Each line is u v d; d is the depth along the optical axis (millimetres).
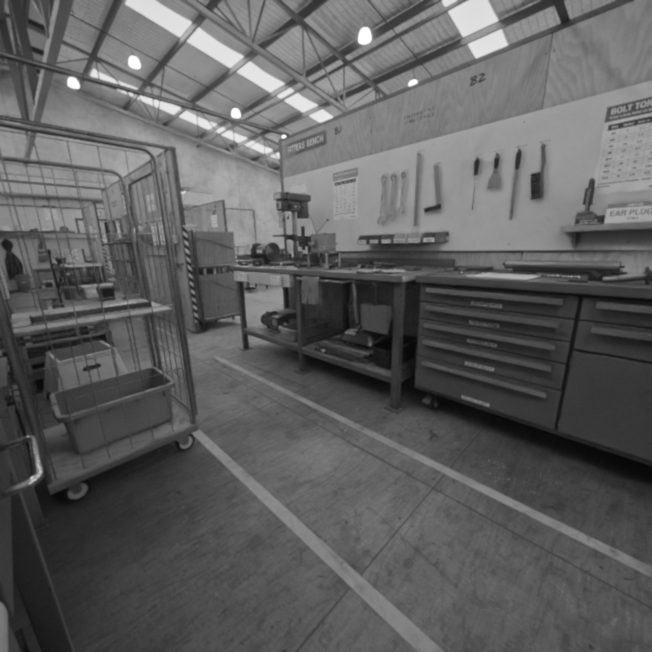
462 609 946
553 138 1751
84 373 2218
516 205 1938
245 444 1760
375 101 2478
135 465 1613
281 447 1726
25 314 1457
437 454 1636
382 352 2102
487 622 912
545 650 847
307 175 3133
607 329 1263
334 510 1309
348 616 936
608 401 1335
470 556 1104
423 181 2318
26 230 8789
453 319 1744
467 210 2143
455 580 1027
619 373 1292
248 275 2932
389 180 2510
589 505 1301
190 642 884
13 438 1155
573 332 1388
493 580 1024
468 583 1017
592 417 1386
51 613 608
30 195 8722
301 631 903
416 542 1161
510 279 1512
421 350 1927
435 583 1020
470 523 1233
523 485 1415
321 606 964
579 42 1617
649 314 1196
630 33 1491
